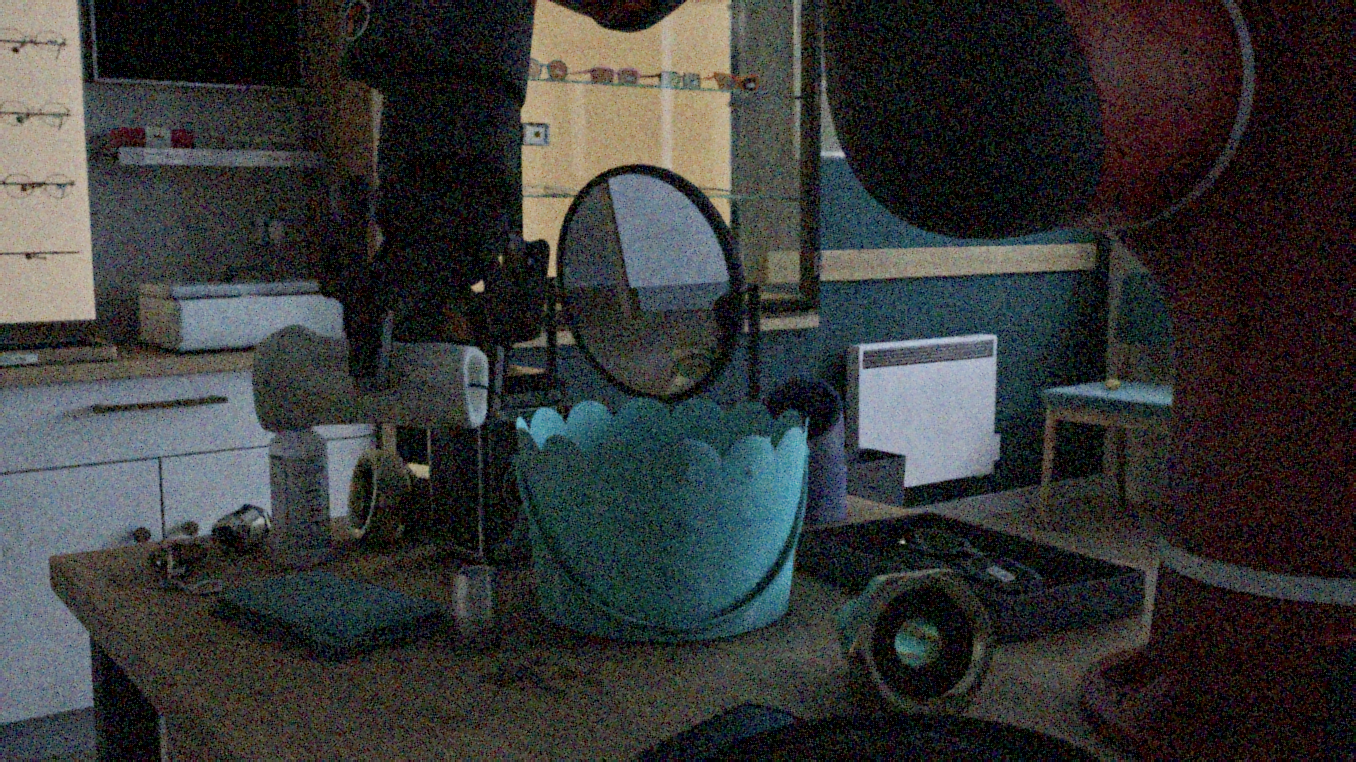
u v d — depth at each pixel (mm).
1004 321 4454
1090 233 4667
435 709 705
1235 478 625
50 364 2403
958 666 693
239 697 724
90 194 2733
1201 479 642
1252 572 620
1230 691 628
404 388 681
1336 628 601
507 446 973
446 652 797
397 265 674
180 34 2815
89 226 2739
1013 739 532
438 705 710
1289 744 600
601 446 796
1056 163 542
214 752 684
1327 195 608
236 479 2626
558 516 824
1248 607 622
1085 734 665
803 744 505
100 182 2790
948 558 928
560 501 820
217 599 880
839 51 557
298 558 995
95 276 2754
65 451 2441
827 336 4009
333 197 669
